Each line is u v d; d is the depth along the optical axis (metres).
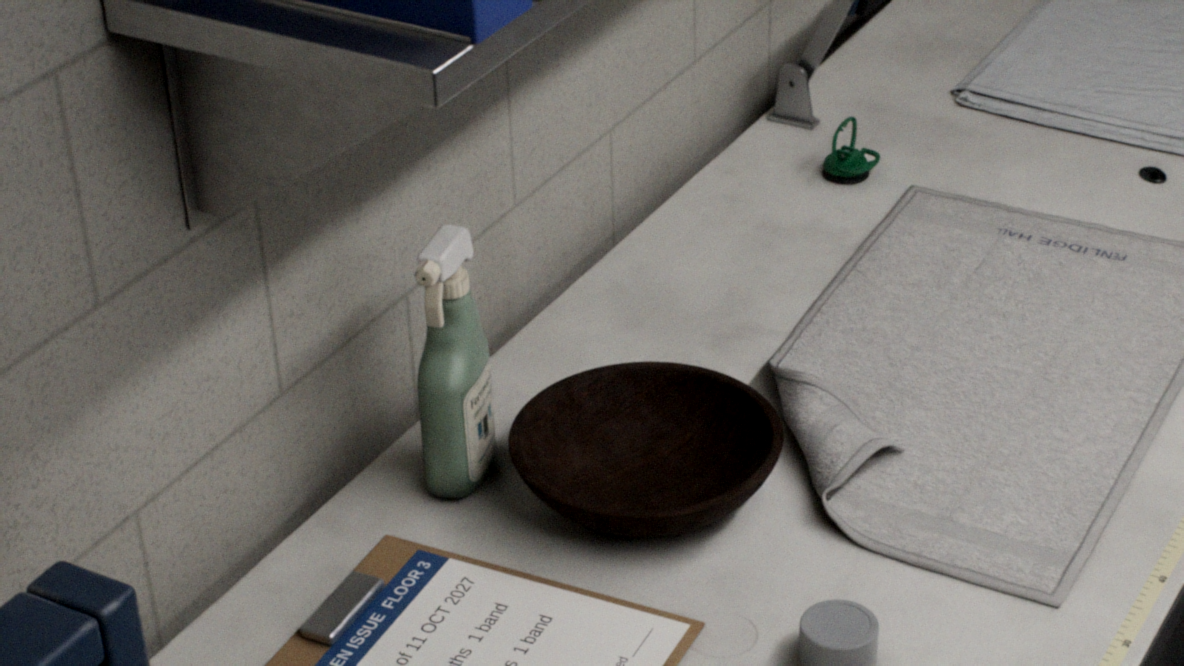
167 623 1.910
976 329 2.268
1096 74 2.778
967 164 2.589
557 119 2.305
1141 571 1.930
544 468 2.007
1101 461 2.065
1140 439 2.095
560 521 2.003
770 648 1.848
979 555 1.946
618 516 1.892
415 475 2.067
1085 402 2.151
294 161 1.709
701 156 2.653
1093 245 2.412
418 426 2.137
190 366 1.844
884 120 2.690
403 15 1.557
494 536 1.985
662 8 2.456
